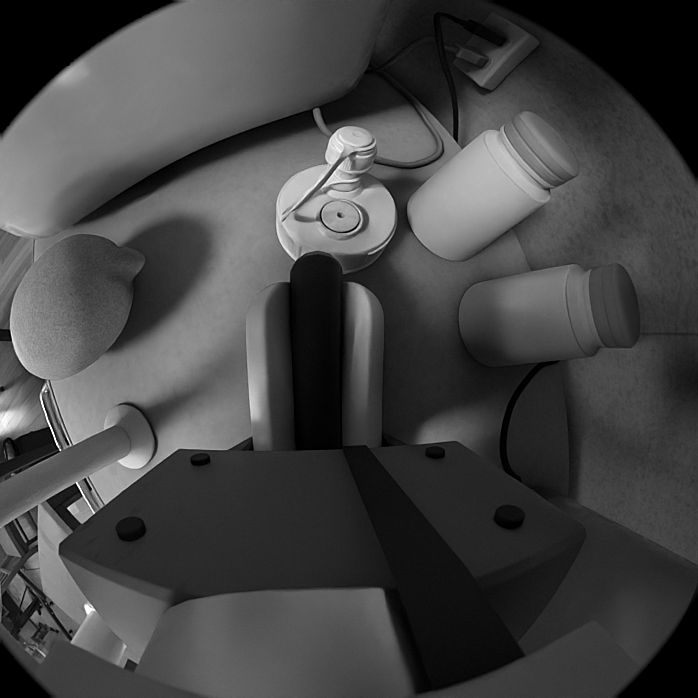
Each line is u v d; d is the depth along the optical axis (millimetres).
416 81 142
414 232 145
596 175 74
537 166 55
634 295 54
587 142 59
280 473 63
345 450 75
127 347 127
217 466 65
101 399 127
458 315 157
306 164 131
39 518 186
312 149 130
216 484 55
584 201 103
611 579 52
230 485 55
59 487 60
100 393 126
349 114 129
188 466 63
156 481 52
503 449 145
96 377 125
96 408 126
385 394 154
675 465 76
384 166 139
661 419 96
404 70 136
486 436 169
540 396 176
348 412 116
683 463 65
